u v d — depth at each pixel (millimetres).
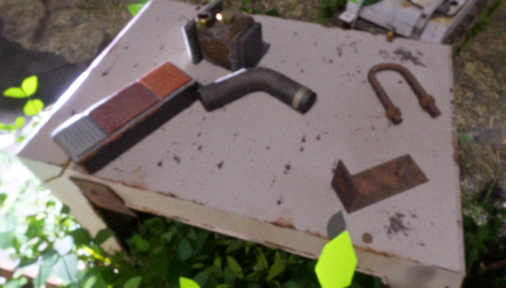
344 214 499
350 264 249
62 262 583
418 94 629
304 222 492
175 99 586
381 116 614
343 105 630
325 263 247
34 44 2281
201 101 613
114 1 2605
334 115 615
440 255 463
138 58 712
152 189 525
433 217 496
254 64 701
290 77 676
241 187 526
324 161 555
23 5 2571
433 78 673
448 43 2078
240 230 564
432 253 464
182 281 320
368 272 546
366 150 569
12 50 2244
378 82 642
